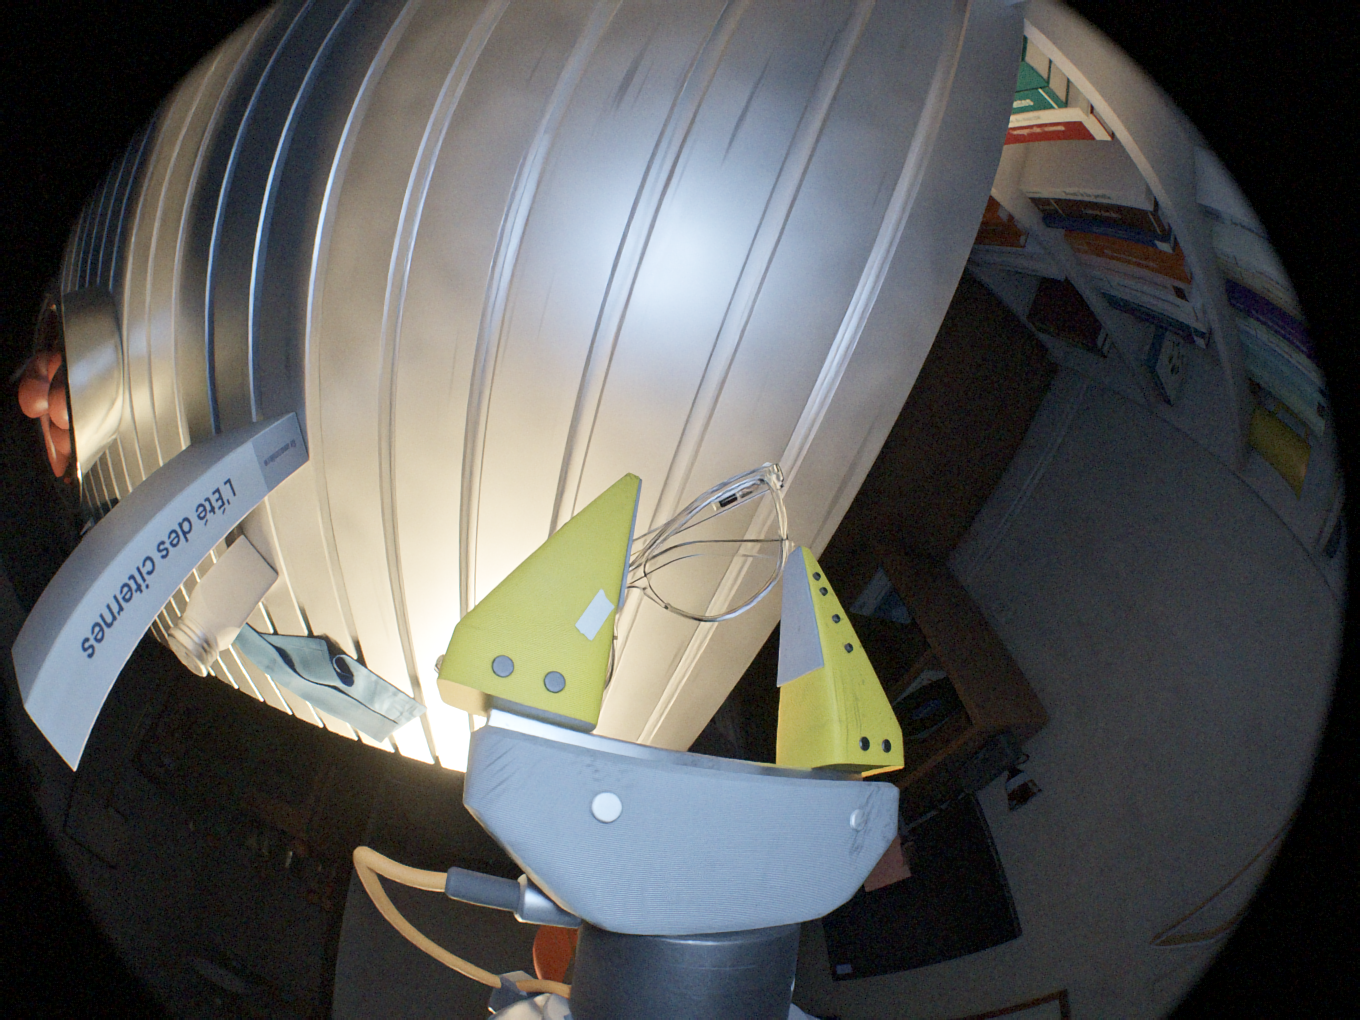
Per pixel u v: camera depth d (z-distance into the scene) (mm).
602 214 127
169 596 81
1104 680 597
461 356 157
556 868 55
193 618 145
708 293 149
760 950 54
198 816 613
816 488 207
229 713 1028
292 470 161
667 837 65
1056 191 221
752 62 82
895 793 92
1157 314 239
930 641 826
